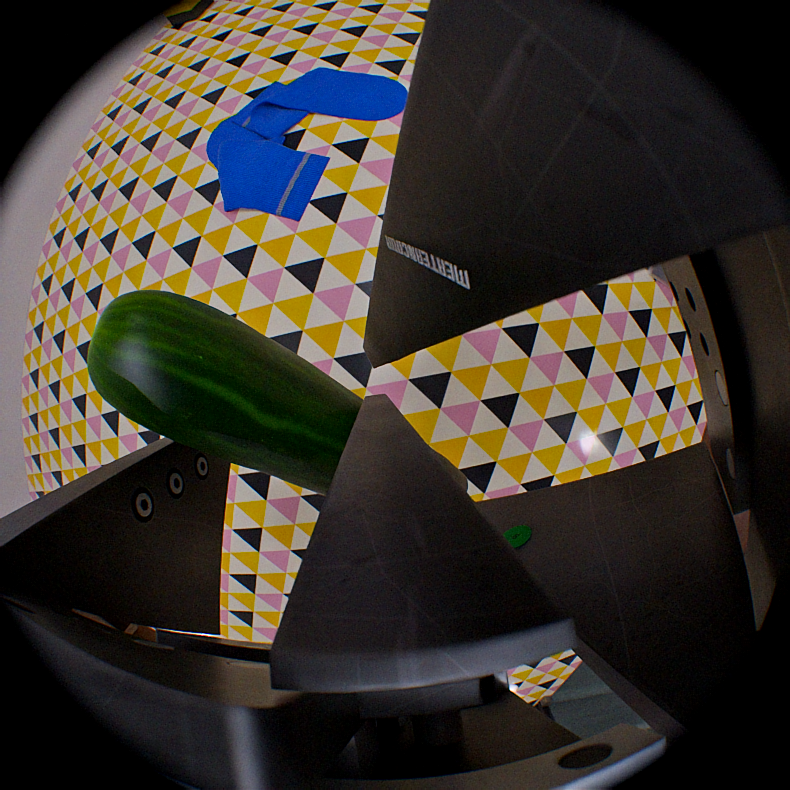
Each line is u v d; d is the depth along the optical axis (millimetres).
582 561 55
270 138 297
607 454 368
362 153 315
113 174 299
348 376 349
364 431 67
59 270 314
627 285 340
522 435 361
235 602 387
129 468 58
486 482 368
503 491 370
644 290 341
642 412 362
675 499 52
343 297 338
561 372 353
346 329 342
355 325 342
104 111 273
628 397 359
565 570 56
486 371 351
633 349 351
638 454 370
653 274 330
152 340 57
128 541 51
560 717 660
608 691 765
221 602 387
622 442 367
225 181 298
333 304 339
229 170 297
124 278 324
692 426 368
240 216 321
